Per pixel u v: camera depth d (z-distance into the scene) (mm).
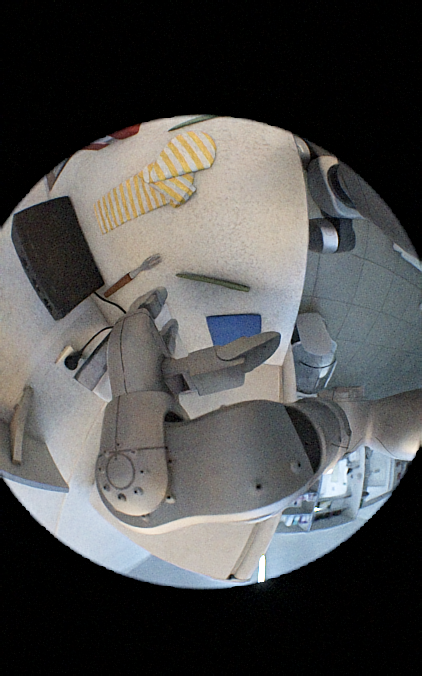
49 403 221
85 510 189
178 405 72
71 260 171
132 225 160
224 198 110
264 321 243
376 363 861
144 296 147
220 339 296
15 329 128
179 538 146
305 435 57
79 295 216
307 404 72
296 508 833
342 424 55
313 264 650
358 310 676
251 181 80
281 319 226
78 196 92
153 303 136
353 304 673
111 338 87
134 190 106
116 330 91
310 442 52
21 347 149
